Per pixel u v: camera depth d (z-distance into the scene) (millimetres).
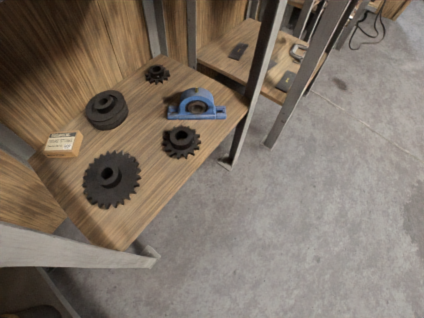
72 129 562
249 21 1069
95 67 564
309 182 936
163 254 780
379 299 687
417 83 1364
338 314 666
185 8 702
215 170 956
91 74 567
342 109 1171
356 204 883
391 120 1153
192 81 658
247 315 675
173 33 742
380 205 879
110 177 495
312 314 670
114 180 457
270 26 413
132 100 615
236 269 758
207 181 930
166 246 795
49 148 496
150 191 482
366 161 997
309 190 917
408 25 1864
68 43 451
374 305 677
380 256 766
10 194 532
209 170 956
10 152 436
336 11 420
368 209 870
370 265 750
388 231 818
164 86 645
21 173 532
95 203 460
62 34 426
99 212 453
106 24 504
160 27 628
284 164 978
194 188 914
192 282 733
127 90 636
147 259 637
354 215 858
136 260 535
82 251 268
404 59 1524
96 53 537
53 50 431
